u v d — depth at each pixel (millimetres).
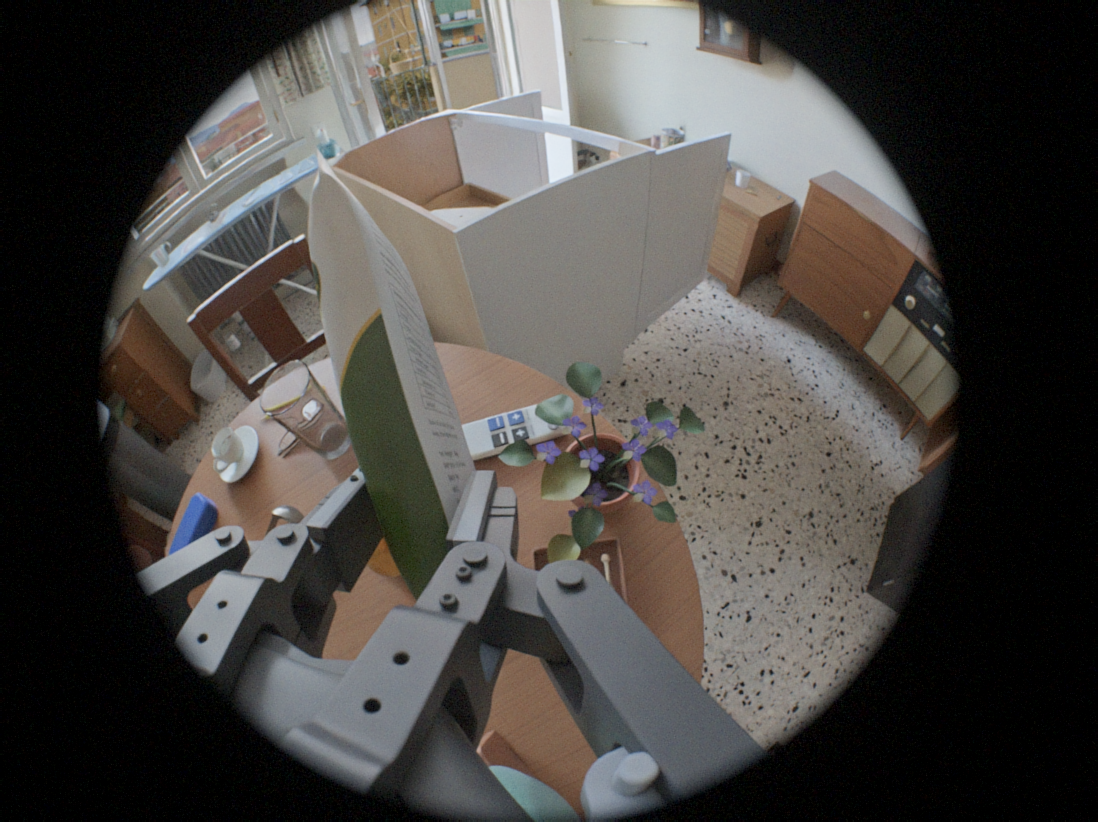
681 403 1387
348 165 1211
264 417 601
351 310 103
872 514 990
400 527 94
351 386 100
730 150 1543
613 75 1782
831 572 923
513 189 1849
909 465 1045
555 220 770
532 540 450
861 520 992
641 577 407
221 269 1616
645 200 928
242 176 1320
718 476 1206
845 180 1011
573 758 285
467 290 761
